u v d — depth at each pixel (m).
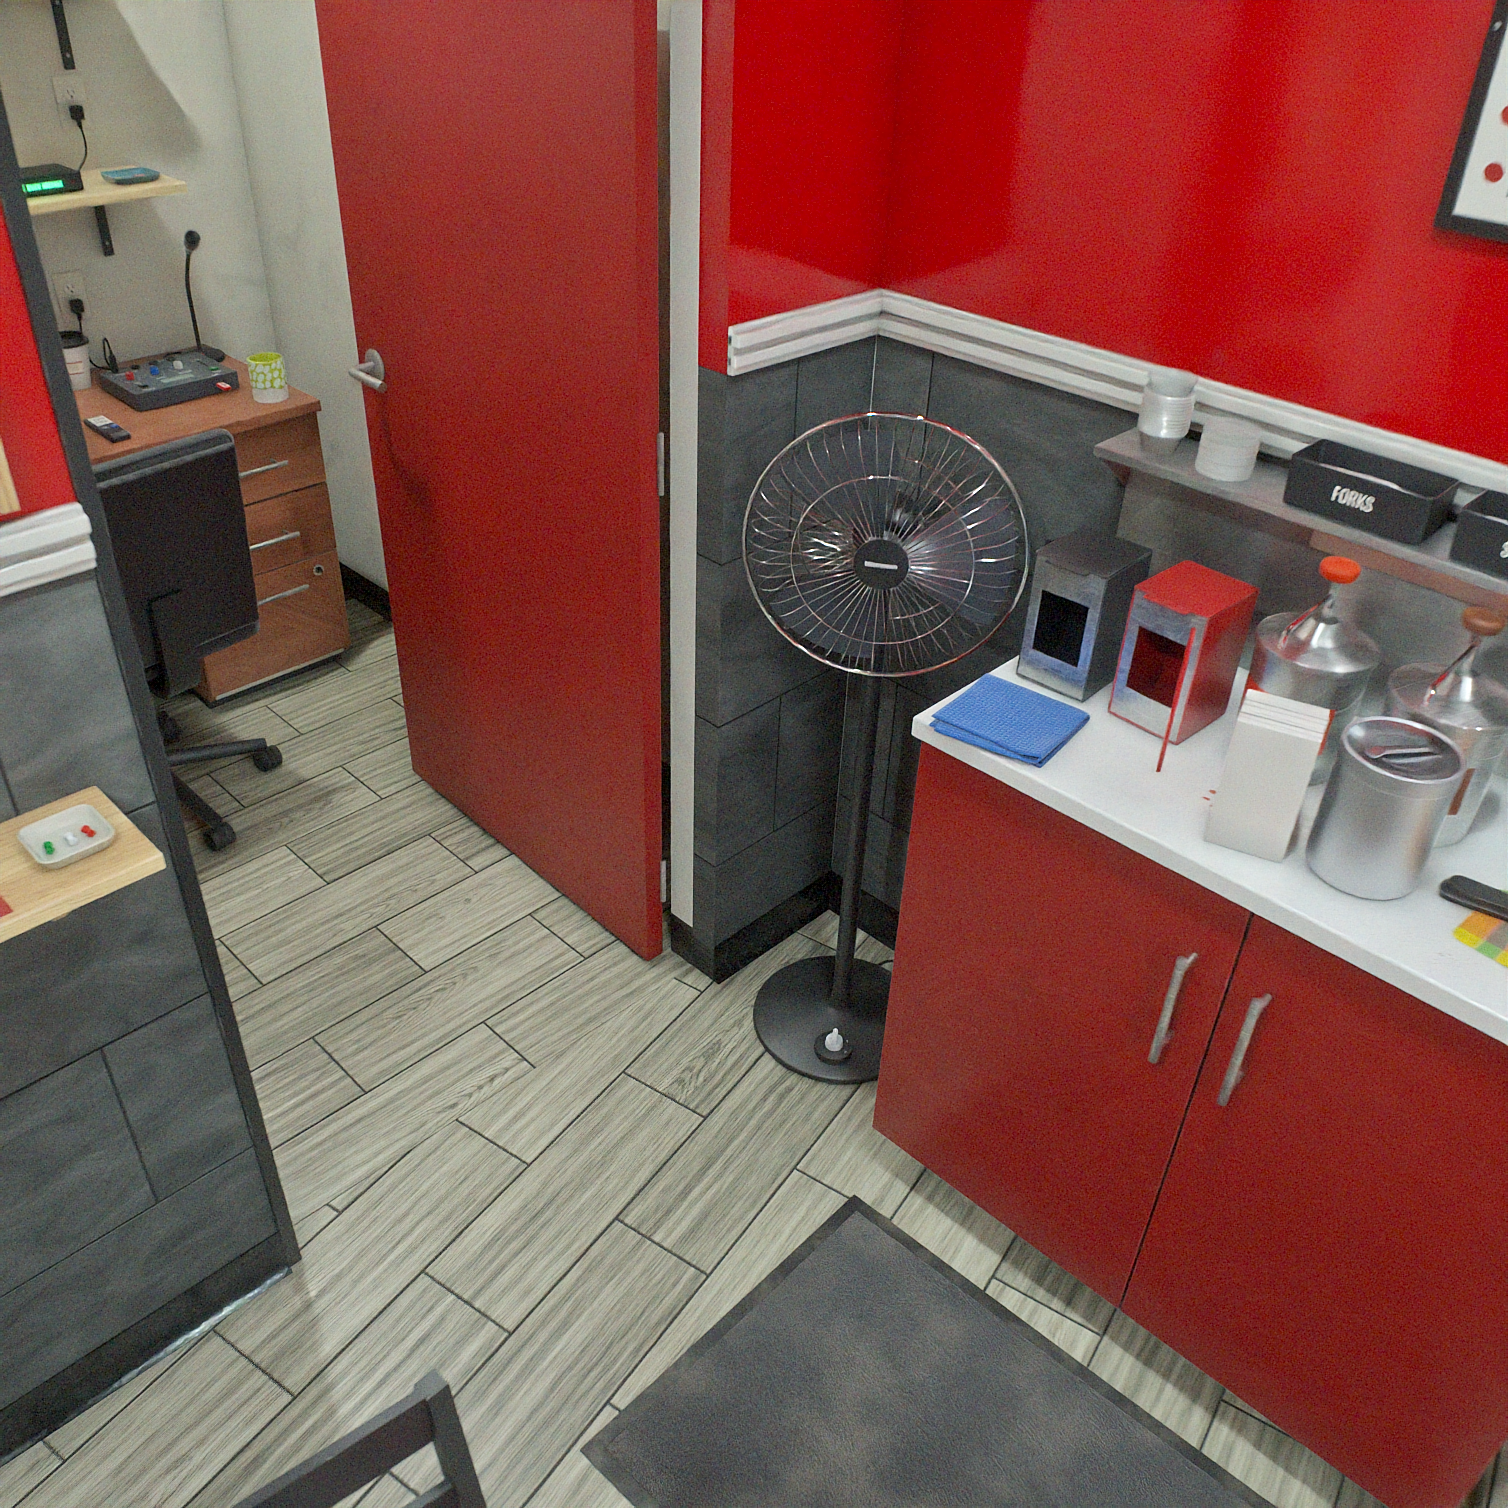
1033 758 1.610
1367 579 1.654
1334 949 1.383
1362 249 1.530
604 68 1.735
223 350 3.470
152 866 1.339
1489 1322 1.433
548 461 2.183
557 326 2.026
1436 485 1.537
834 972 2.414
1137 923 1.580
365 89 2.174
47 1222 1.637
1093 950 1.649
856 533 1.944
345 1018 2.447
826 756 2.518
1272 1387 1.719
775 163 1.784
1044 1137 1.854
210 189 3.267
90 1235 1.697
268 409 3.020
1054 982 1.720
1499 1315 1.420
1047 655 1.743
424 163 2.127
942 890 1.807
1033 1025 1.781
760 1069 2.375
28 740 1.362
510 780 2.728
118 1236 1.733
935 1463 1.780
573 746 2.478
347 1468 0.971
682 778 2.366
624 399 1.970
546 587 2.337
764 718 2.317
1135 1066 1.674
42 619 1.320
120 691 1.416
